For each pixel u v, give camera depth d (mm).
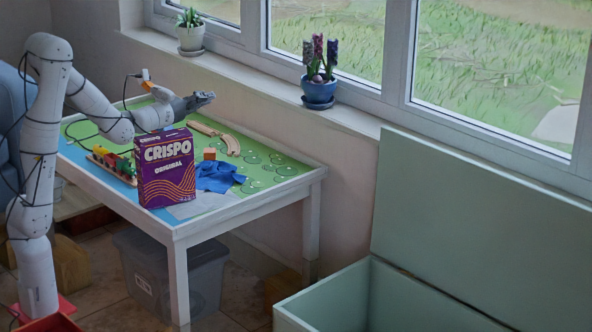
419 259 2445
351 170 2648
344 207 2724
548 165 2239
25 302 2213
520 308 2216
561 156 2227
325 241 2847
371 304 2629
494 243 2226
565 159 2220
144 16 3487
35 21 3812
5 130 3008
